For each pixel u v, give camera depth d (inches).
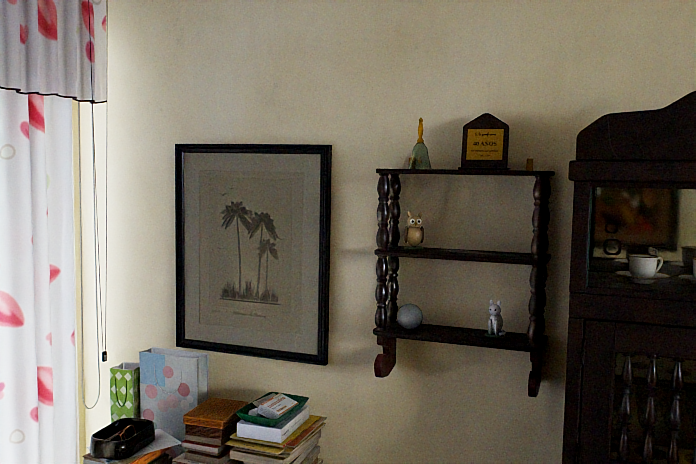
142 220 82.89
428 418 71.94
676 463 52.15
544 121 65.40
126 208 83.59
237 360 79.70
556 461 67.57
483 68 67.03
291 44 74.08
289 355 76.25
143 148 82.00
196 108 78.95
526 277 67.17
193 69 78.68
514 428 68.79
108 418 87.22
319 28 72.78
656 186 51.32
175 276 81.84
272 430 67.70
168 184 81.15
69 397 81.78
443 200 69.50
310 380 76.53
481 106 67.39
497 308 64.95
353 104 72.11
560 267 65.95
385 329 67.86
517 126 66.32
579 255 53.61
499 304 65.17
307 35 73.34
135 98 81.84
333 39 72.32
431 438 72.00
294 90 74.39
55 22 70.61
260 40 75.36
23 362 73.43
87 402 88.24
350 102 72.21
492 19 66.35
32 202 74.70
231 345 78.94
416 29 69.08
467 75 67.64
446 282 70.08
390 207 70.06
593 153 52.49
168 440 75.52
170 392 79.00
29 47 67.92
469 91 67.69
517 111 66.21
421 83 69.34
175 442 74.98
